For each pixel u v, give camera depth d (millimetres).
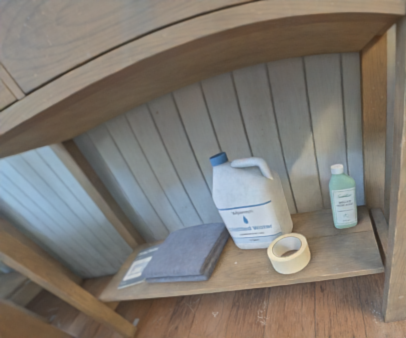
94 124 307
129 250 728
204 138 519
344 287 749
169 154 513
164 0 89
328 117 570
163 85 278
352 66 466
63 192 430
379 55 400
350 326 638
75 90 105
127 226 584
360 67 437
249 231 532
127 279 487
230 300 705
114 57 103
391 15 148
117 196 537
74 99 118
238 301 704
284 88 480
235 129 530
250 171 461
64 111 150
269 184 470
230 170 436
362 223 653
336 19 157
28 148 200
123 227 566
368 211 761
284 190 725
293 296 723
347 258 546
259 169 484
